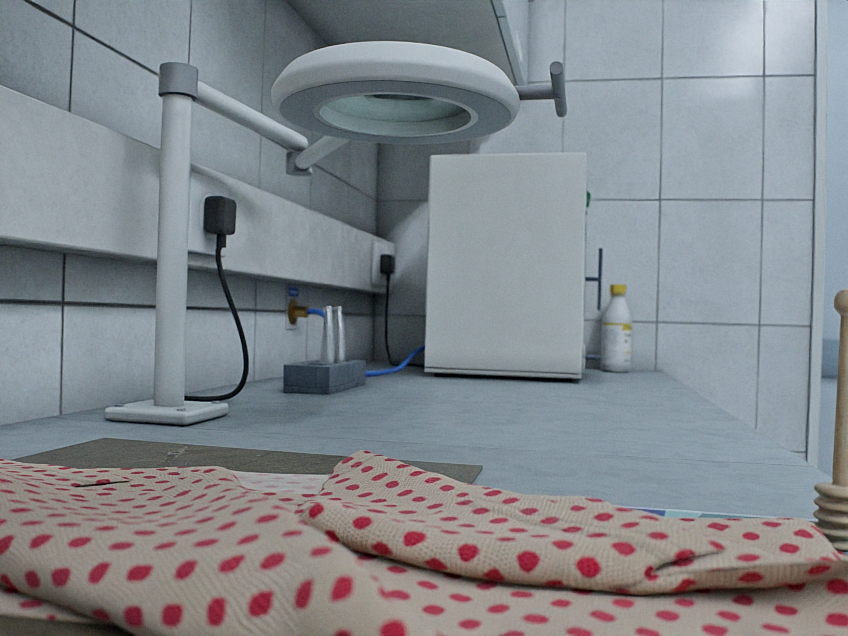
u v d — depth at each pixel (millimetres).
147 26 762
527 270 1162
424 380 1133
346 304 1438
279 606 181
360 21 1177
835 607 217
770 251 1452
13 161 528
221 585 193
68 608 220
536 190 1159
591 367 1527
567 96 1537
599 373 1391
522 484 431
